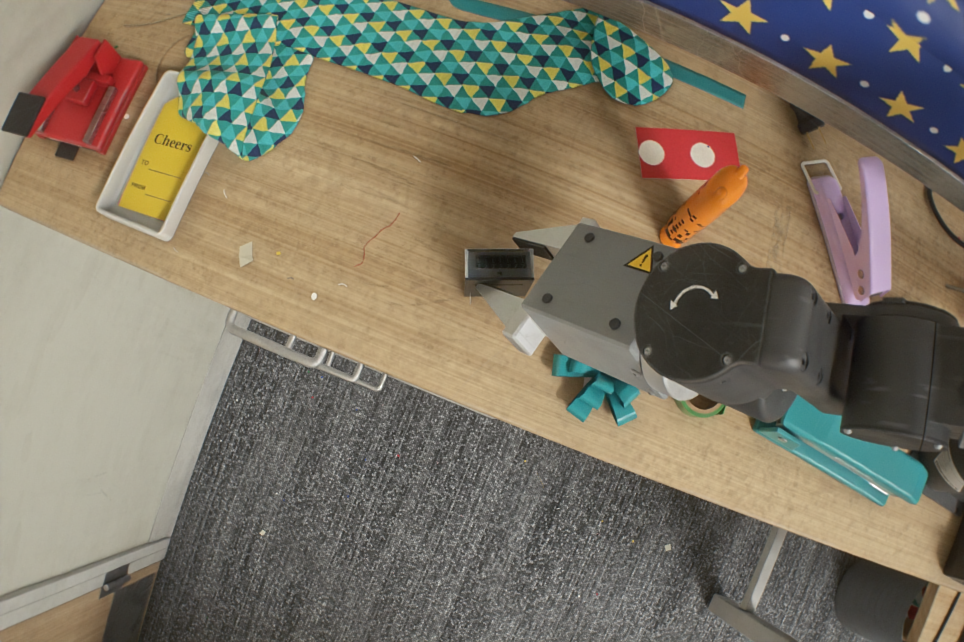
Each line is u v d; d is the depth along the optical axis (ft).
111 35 1.680
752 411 0.966
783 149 1.675
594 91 1.677
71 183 1.629
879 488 1.551
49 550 2.733
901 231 1.662
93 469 3.017
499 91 1.661
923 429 0.723
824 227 1.641
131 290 2.849
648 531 4.468
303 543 4.417
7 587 2.380
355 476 4.472
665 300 0.864
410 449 4.497
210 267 1.611
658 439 1.589
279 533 4.420
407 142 1.652
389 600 4.389
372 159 1.646
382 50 1.667
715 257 0.822
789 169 1.669
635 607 4.411
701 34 1.080
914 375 0.739
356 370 2.824
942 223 1.634
